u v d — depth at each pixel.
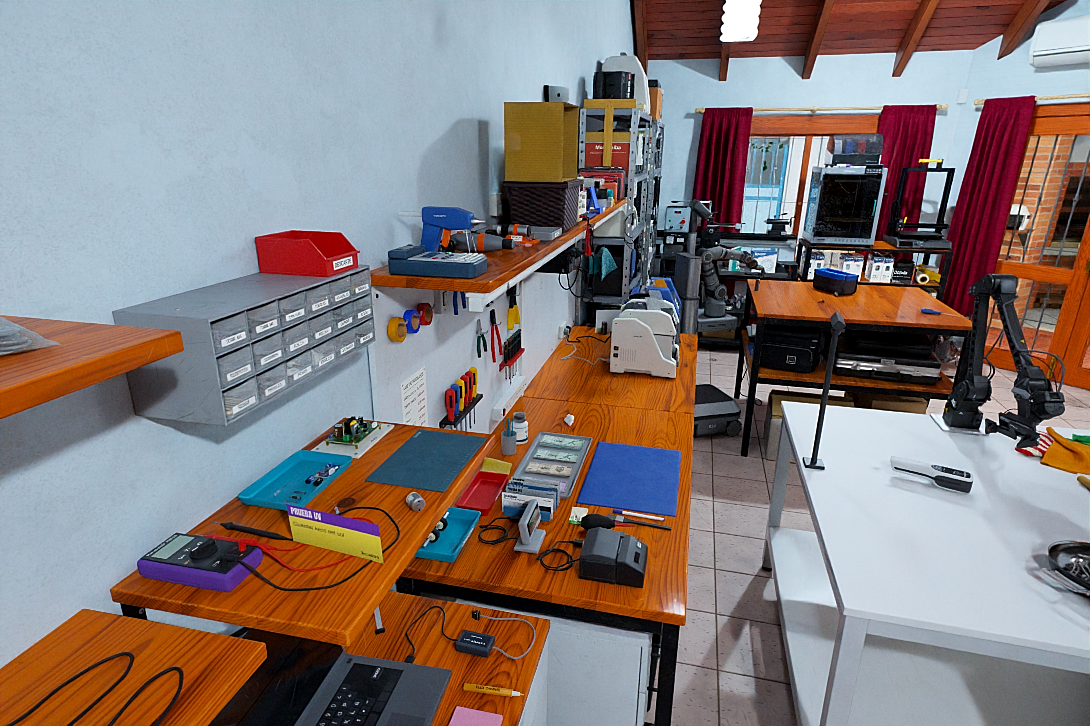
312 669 1.191
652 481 2.053
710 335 6.002
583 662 1.674
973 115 5.454
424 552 1.647
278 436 1.159
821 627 2.201
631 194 3.609
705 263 3.882
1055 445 2.220
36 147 0.706
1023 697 1.945
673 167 6.213
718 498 3.449
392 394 1.548
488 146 2.133
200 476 0.981
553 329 3.311
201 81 0.918
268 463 1.138
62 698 0.680
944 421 2.450
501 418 2.372
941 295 5.305
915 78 5.533
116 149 0.797
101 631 0.770
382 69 1.409
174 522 0.940
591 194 2.696
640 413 2.586
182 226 0.905
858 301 3.928
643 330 2.924
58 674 0.710
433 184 1.725
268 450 1.134
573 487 1.990
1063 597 1.513
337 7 1.227
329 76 1.218
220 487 1.025
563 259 2.462
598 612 1.528
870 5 5.074
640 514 1.854
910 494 1.946
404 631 1.377
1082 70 4.820
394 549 0.925
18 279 0.698
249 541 0.861
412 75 1.552
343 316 1.114
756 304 3.829
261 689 1.067
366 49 1.339
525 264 1.585
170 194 0.881
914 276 5.347
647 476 2.084
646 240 5.155
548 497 1.858
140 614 0.892
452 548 1.699
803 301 3.916
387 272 1.406
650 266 5.826
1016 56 5.143
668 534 1.775
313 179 1.195
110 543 0.839
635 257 4.282
